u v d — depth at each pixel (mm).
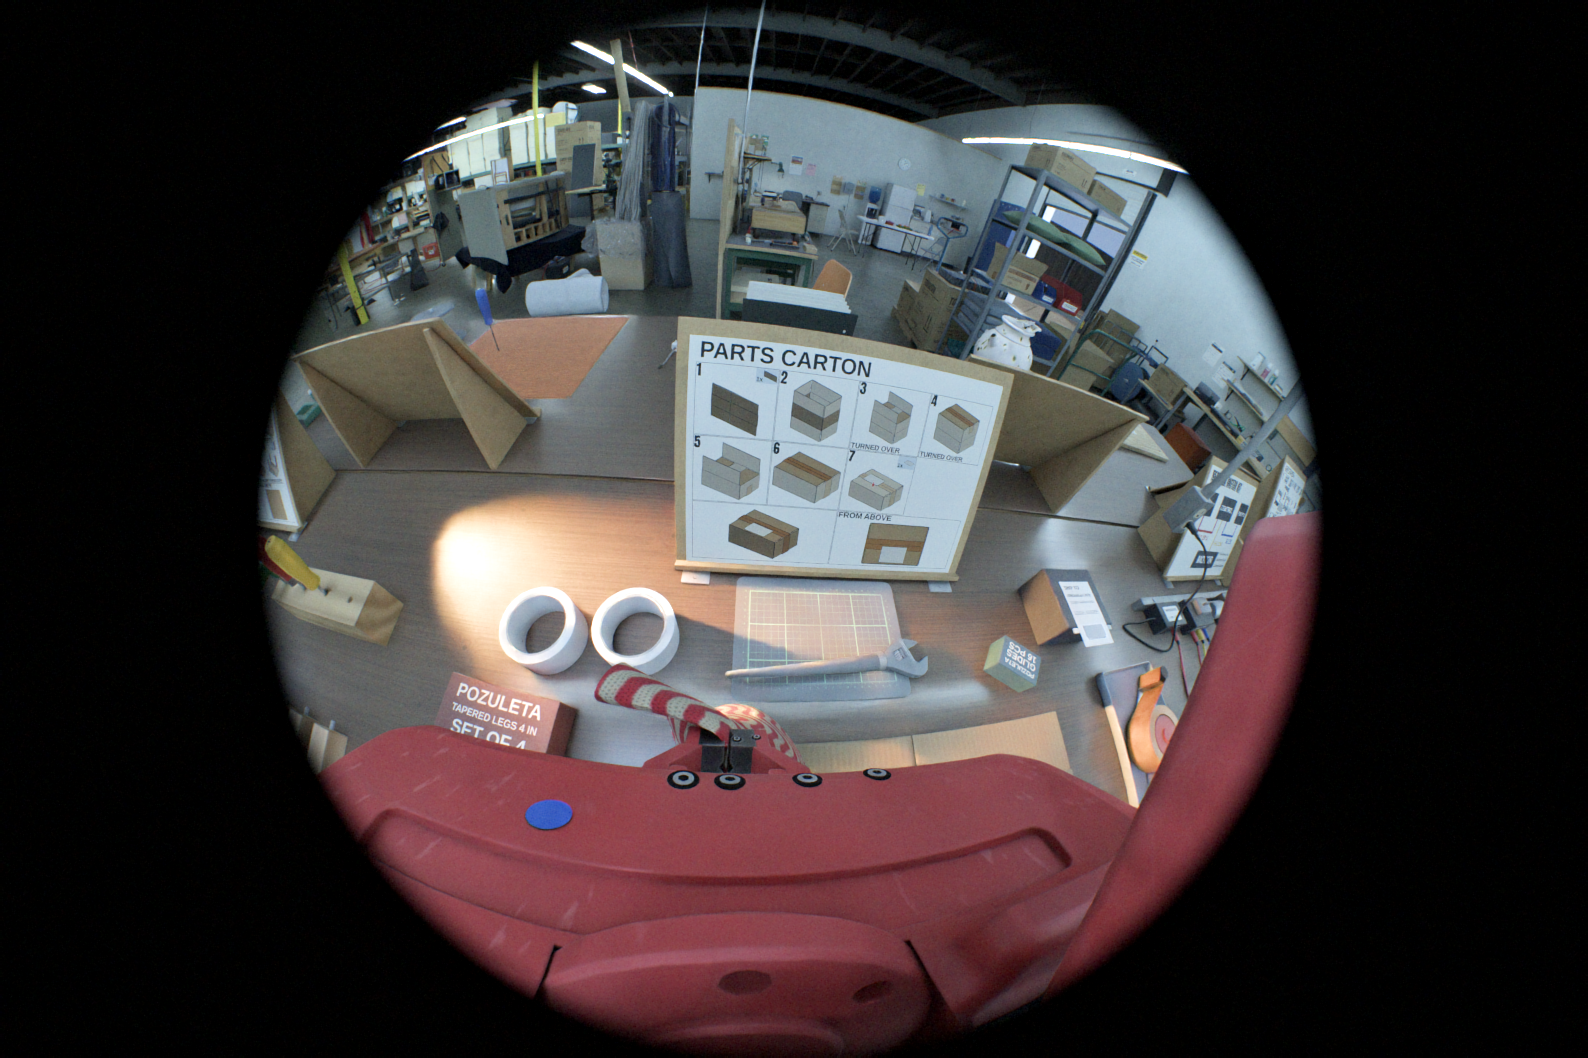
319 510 416
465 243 5213
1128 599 613
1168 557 670
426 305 2931
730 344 385
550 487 554
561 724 329
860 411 435
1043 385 480
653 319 1003
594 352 837
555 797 61
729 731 129
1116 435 561
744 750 117
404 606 379
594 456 613
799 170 6187
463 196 2295
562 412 676
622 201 2659
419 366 418
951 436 461
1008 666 445
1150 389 3086
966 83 4752
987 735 413
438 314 727
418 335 348
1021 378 472
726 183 2065
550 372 760
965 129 6560
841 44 4507
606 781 72
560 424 653
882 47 3687
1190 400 2608
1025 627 535
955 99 6140
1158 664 522
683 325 370
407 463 529
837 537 510
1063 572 523
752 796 76
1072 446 678
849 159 5973
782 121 5274
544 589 400
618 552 504
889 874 54
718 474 451
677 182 9462
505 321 922
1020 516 703
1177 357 3019
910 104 7486
